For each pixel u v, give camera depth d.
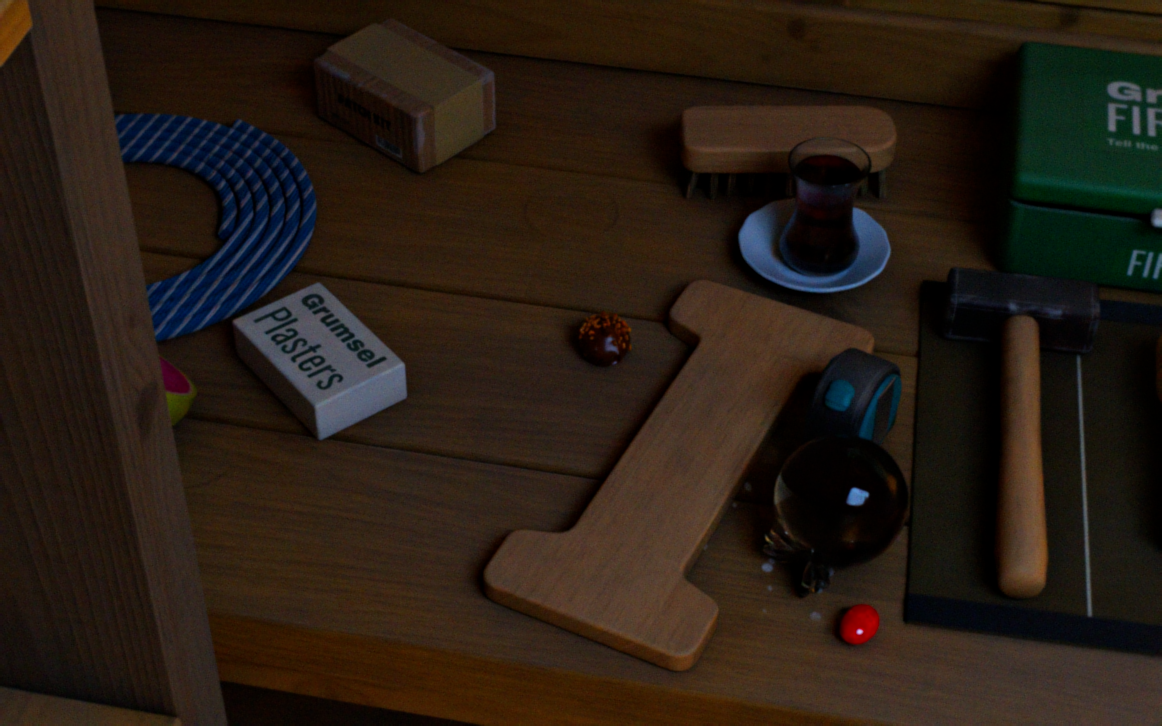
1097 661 1.035
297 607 1.060
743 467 1.122
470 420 1.173
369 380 1.156
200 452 1.151
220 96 1.433
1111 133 1.259
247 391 1.191
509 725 1.153
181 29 1.503
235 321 1.195
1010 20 1.475
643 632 1.028
